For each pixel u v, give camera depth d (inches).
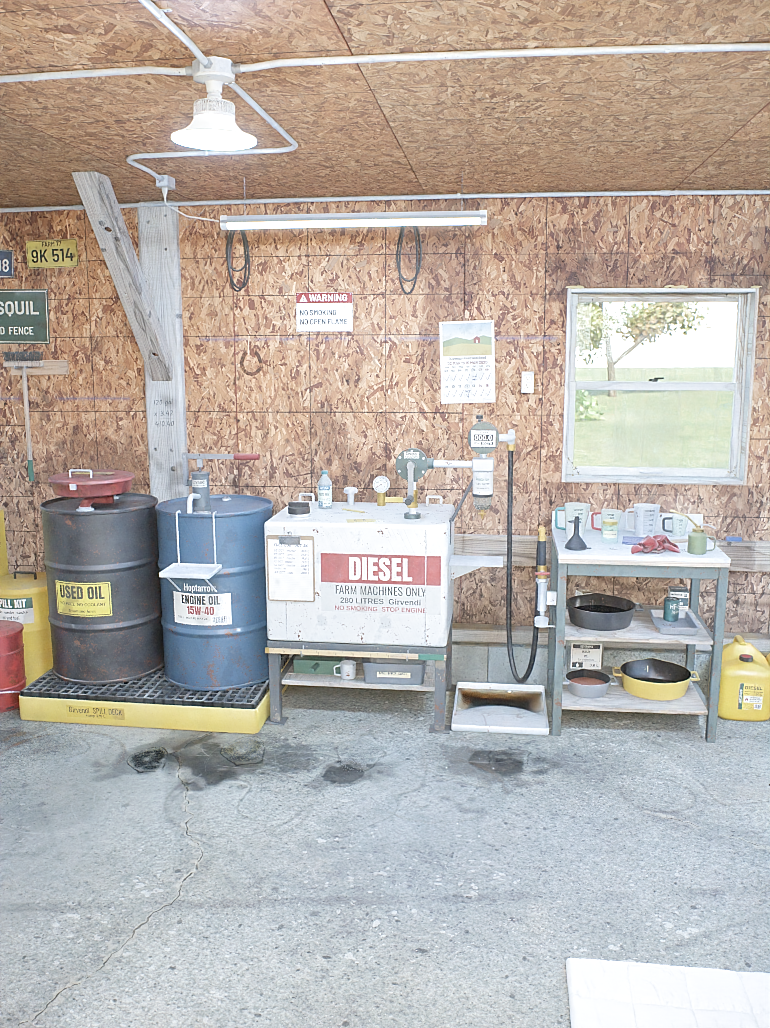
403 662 180.01
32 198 180.00
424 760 157.93
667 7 78.69
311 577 166.50
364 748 162.76
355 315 186.05
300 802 143.38
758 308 175.60
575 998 97.97
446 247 181.19
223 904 116.75
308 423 191.52
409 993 100.30
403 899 117.84
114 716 171.84
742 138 129.07
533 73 98.78
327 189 173.77
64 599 175.35
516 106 112.76
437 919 113.61
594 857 127.29
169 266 186.78
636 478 185.08
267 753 160.79
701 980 100.38
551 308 180.76
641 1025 93.69
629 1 77.42
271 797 144.98
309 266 185.42
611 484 185.65
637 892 118.85
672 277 176.65
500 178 162.33
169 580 164.87
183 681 175.55
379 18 81.91
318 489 178.37
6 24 81.83
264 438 193.36
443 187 171.76
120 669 178.11
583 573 161.39
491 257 180.44
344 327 186.70
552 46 89.61
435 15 81.16
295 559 166.26
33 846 130.14
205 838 132.70
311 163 148.62
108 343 193.96
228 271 186.12
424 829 135.19
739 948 107.14
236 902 117.19
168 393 191.83
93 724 172.99
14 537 205.29
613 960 105.46
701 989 98.91
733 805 141.27
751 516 183.14
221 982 102.05
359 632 167.89
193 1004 98.49
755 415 179.40
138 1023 95.52
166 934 110.56
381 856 127.98
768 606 186.04
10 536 205.37
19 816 138.56
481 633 191.82
